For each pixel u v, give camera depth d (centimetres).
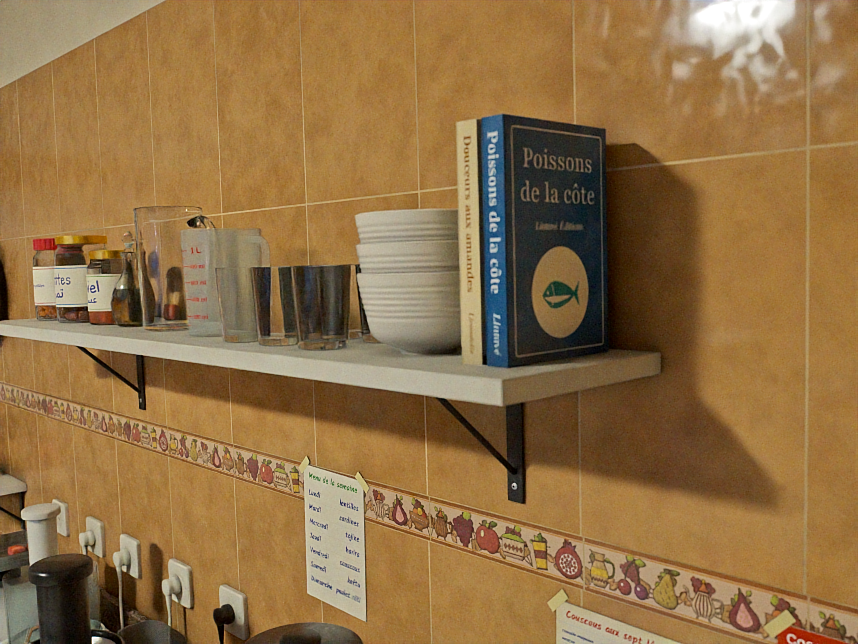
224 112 143.2
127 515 184.4
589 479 93.5
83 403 197.9
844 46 70.9
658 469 87.1
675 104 82.7
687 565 85.3
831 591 75.0
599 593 93.6
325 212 124.8
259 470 143.2
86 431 197.8
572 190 82.0
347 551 126.6
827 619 75.4
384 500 119.6
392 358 86.6
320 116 124.0
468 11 101.5
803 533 76.5
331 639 102.1
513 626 103.4
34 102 207.3
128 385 171.9
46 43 199.0
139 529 180.3
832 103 72.0
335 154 122.1
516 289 76.9
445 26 104.4
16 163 219.7
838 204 72.3
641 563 89.3
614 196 88.5
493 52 99.1
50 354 211.4
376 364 81.9
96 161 182.8
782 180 75.6
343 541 127.1
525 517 100.7
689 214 82.5
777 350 77.1
